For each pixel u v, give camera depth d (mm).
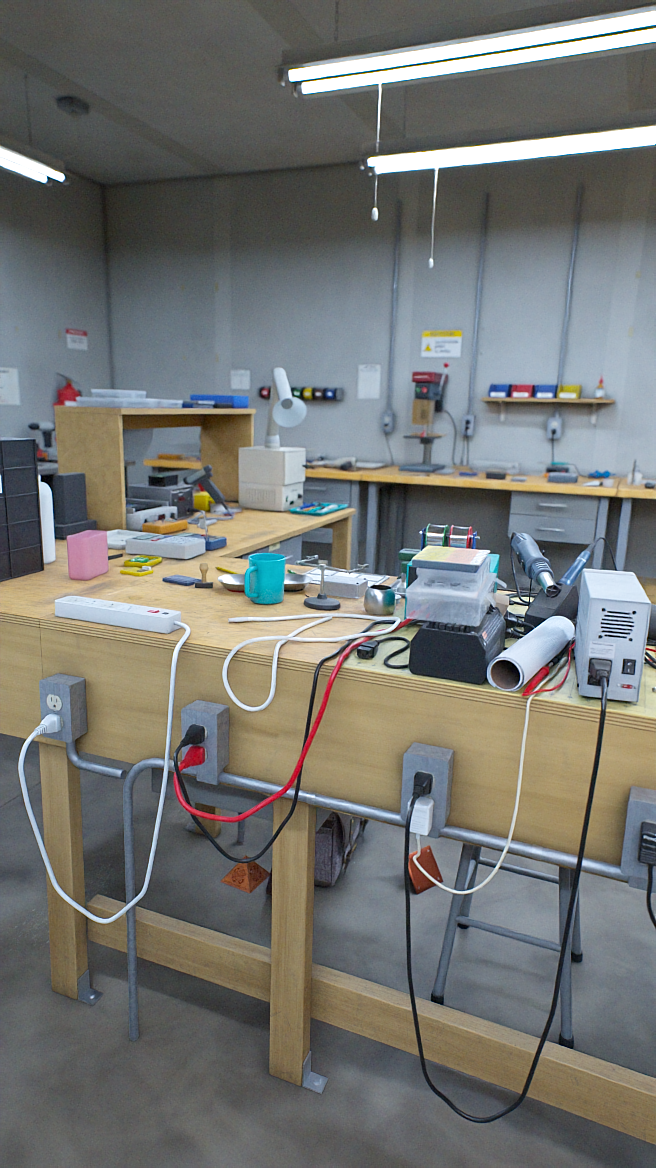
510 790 1170
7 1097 1452
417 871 2079
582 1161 1362
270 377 4970
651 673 1241
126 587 1715
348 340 4722
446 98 3544
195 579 1766
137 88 3536
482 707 1160
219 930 1895
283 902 1406
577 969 1804
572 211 4115
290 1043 1468
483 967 1799
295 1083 1483
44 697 1437
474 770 1186
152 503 2595
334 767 1282
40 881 2070
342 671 1238
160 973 1754
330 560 5078
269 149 4308
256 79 3391
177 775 1248
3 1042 1569
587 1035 1622
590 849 1142
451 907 1651
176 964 1594
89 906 1657
